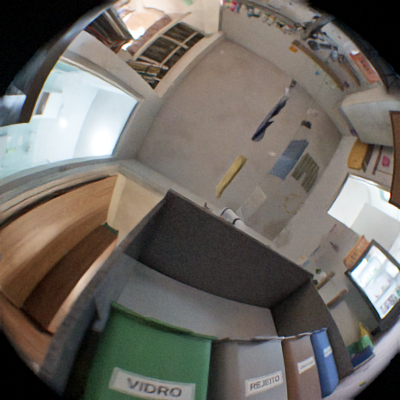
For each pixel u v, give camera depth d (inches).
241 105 71.27
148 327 7.54
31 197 16.20
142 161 88.23
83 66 9.87
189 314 24.24
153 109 65.39
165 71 59.23
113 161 63.53
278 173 46.51
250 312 32.73
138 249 18.11
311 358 8.38
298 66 39.41
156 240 25.74
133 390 2.29
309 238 77.30
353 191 89.33
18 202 11.10
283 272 29.26
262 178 91.74
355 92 21.82
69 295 31.65
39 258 22.32
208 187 95.68
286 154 47.12
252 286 31.18
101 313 8.56
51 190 24.74
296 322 25.53
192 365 6.14
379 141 25.73
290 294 34.09
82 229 52.67
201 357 7.11
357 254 30.55
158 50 43.91
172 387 3.73
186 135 81.28
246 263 27.69
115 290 12.64
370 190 79.72
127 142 65.78
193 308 26.13
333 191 71.00
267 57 47.34
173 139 82.33
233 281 30.19
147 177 73.22
